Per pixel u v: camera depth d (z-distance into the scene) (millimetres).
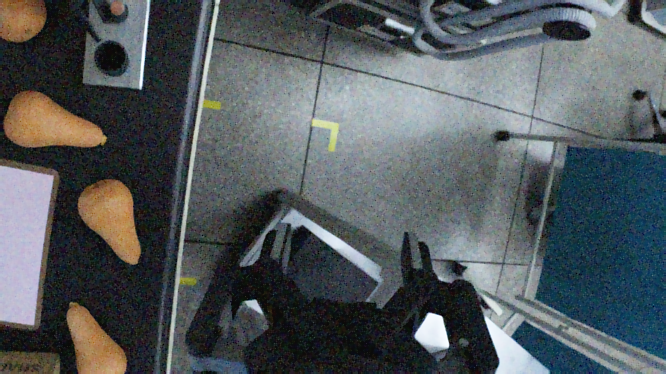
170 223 617
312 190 1612
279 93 1518
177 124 599
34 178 542
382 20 1286
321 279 1399
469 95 1779
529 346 1502
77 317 562
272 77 1501
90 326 568
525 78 1867
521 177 1940
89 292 591
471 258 1910
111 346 573
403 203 1748
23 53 518
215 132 1466
